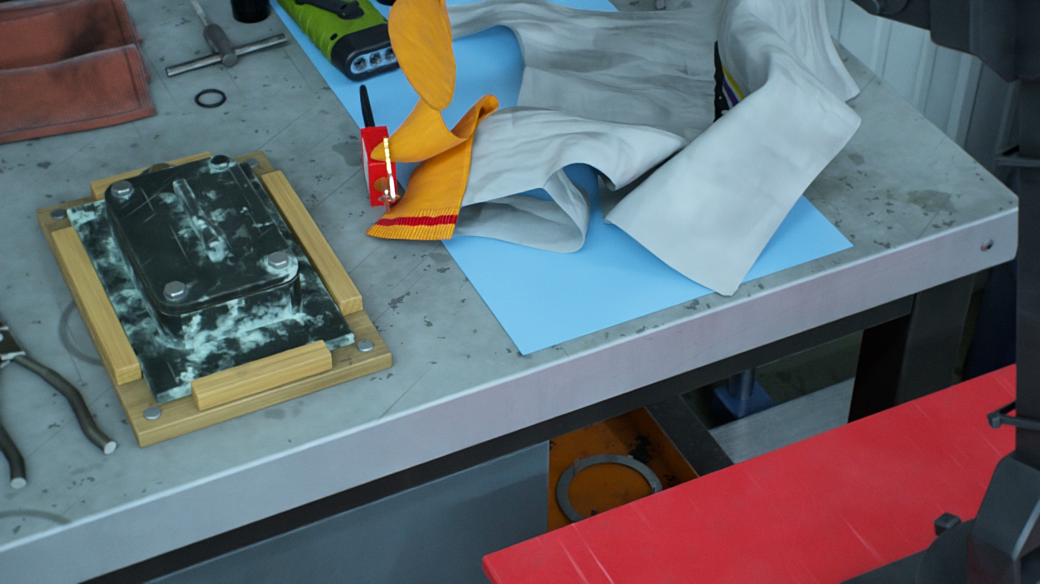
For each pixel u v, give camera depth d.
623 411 1.128
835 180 1.174
